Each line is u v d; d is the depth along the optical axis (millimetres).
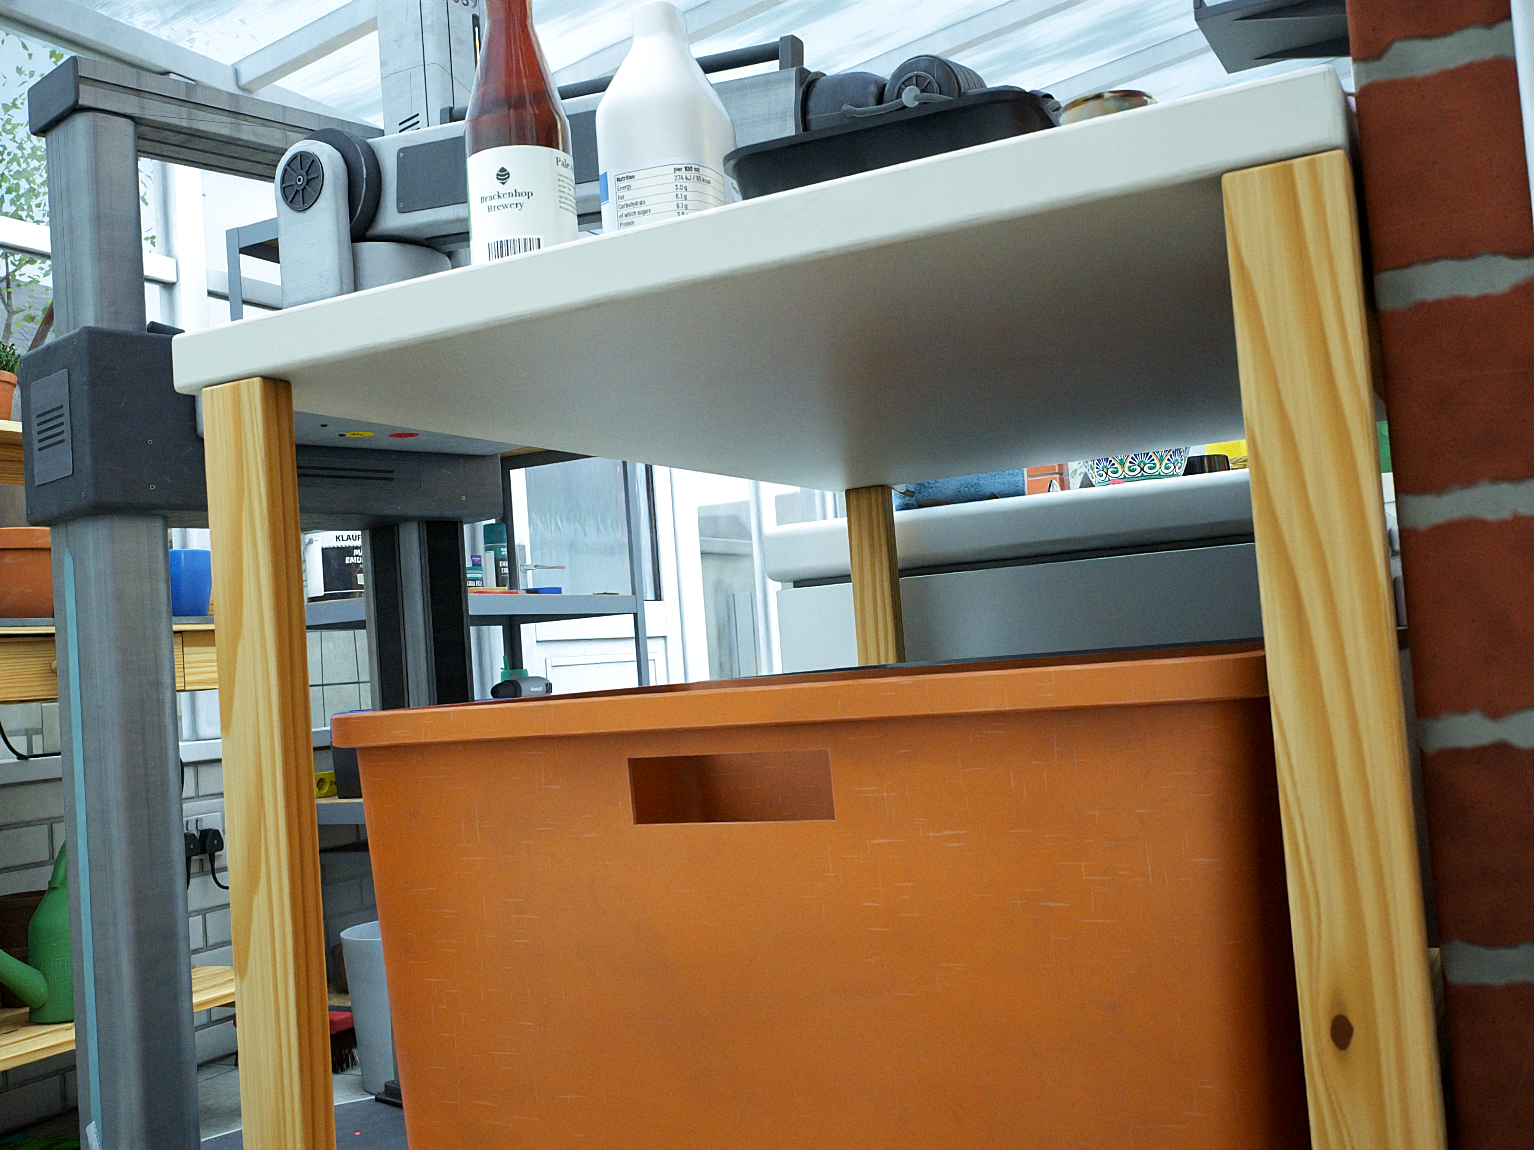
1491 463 495
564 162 838
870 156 656
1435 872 502
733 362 778
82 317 1449
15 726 4398
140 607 1437
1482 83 498
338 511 1561
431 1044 734
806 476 1290
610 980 685
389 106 1683
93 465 1377
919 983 616
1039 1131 595
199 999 2456
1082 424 1102
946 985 610
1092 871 581
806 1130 642
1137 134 530
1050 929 590
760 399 894
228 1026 3063
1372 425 498
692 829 663
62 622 1463
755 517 5474
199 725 3123
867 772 623
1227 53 791
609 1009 686
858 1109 630
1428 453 503
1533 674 488
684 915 666
